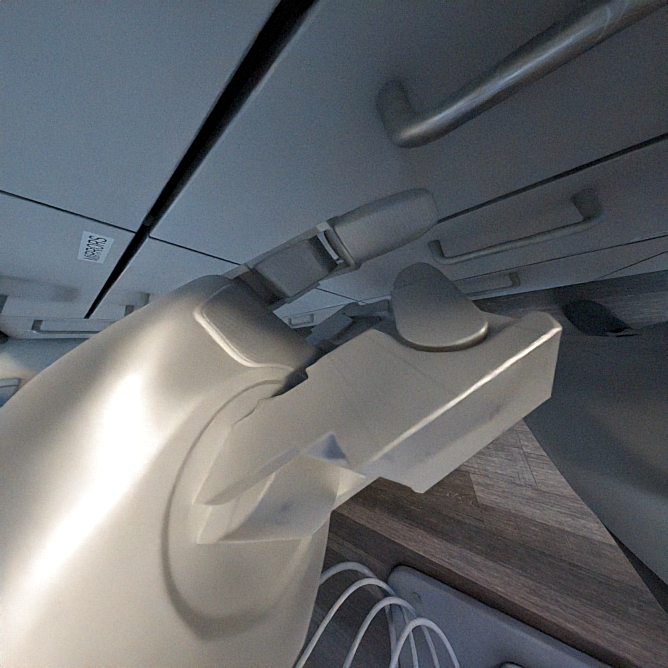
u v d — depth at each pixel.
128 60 0.057
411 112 0.061
